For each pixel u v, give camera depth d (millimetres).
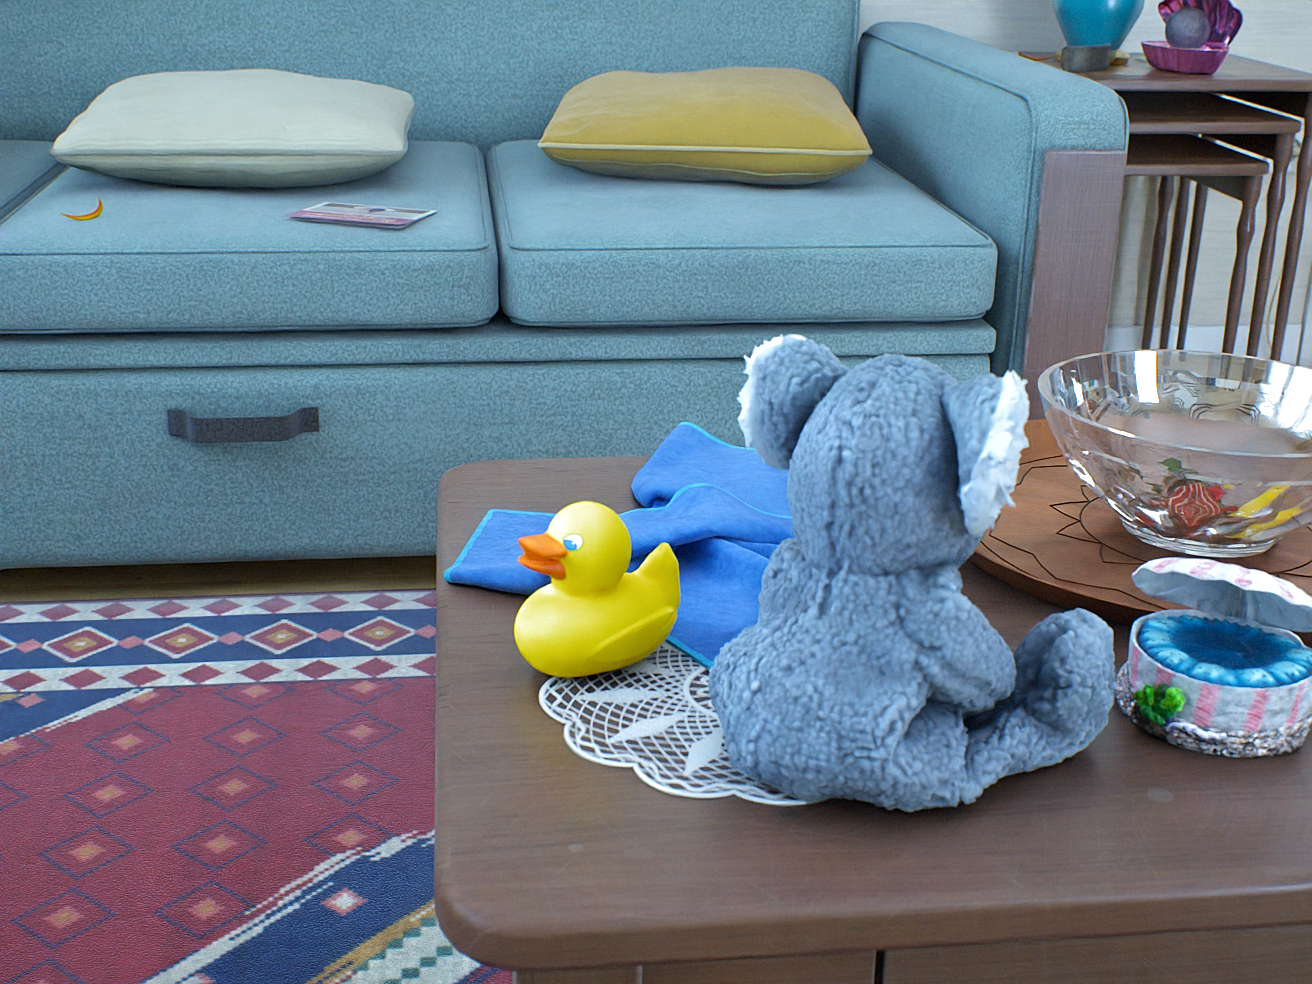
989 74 2077
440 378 1908
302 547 1962
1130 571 972
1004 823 719
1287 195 2930
